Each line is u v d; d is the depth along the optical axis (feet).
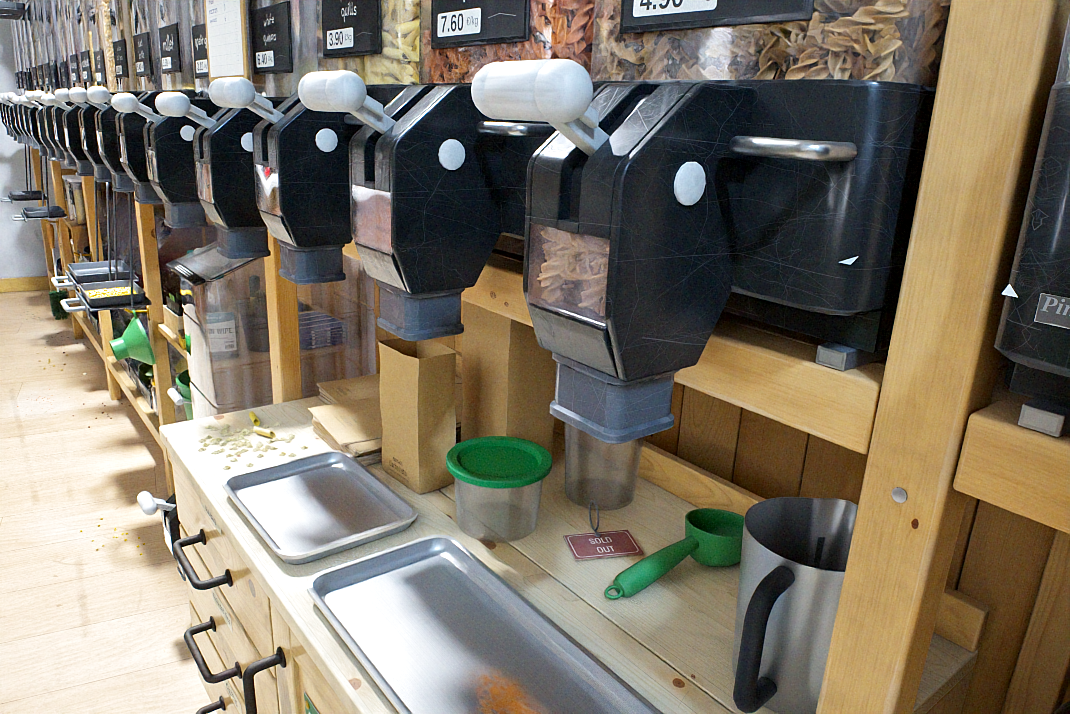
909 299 1.215
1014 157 1.062
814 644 1.803
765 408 1.482
